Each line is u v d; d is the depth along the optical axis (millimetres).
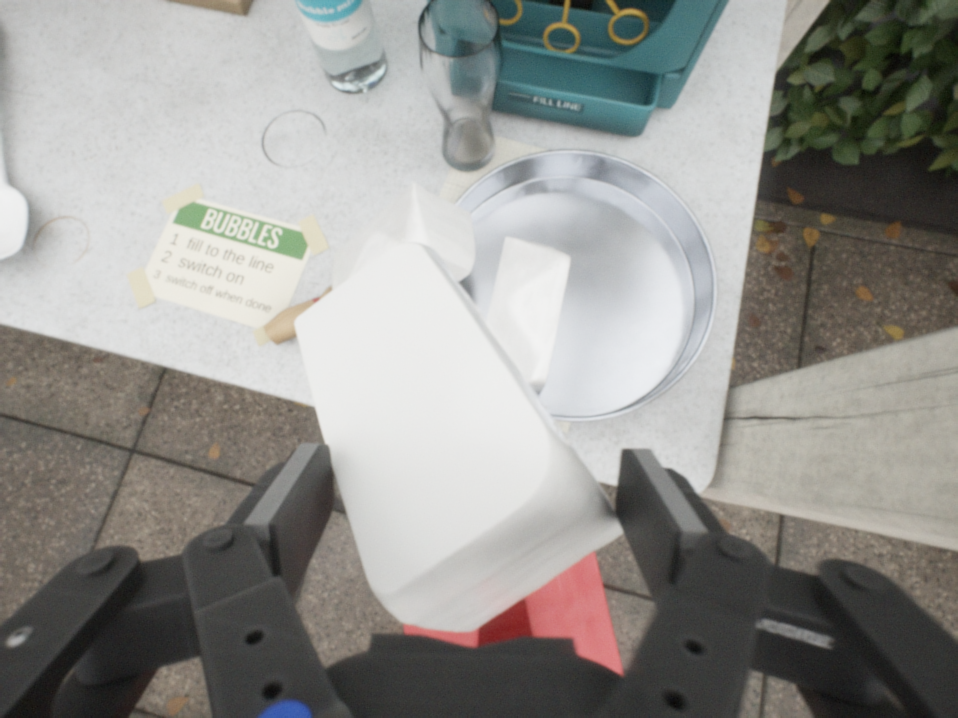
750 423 384
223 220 473
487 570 115
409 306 155
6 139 507
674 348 421
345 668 68
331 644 1061
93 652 83
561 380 420
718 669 62
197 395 1202
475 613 135
